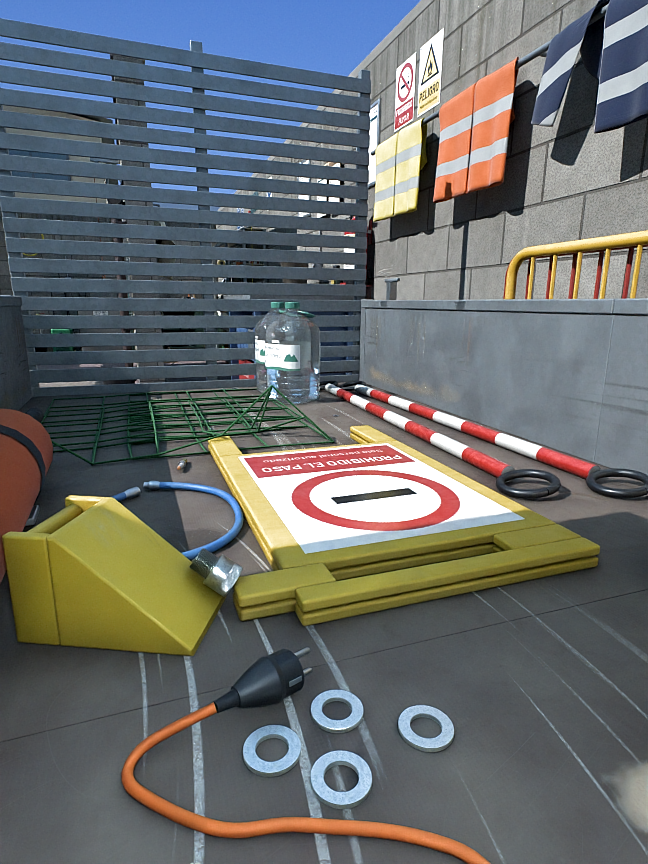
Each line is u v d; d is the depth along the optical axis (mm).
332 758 388
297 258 2064
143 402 1670
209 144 1868
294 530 709
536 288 1969
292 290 2087
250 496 833
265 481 902
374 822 338
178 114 1815
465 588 612
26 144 1691
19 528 626
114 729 419
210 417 1545
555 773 383
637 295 1583
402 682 472
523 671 487
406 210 2630
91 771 382
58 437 1297
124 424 1449
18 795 364
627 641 533
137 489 908
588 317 1115
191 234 1915
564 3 1761
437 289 2597
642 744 409
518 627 553
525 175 1980
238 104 1871
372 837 336
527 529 719
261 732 411
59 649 514
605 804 360
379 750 400
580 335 1138
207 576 571
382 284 3153
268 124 1919
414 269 2790
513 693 460
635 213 1571
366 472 954
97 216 1802
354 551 652
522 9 1938
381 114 3007
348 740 409
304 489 865
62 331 7898
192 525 798
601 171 1670
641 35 1390
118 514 577
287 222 2020
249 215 1968
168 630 500
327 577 590
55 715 433
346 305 2177
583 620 567
